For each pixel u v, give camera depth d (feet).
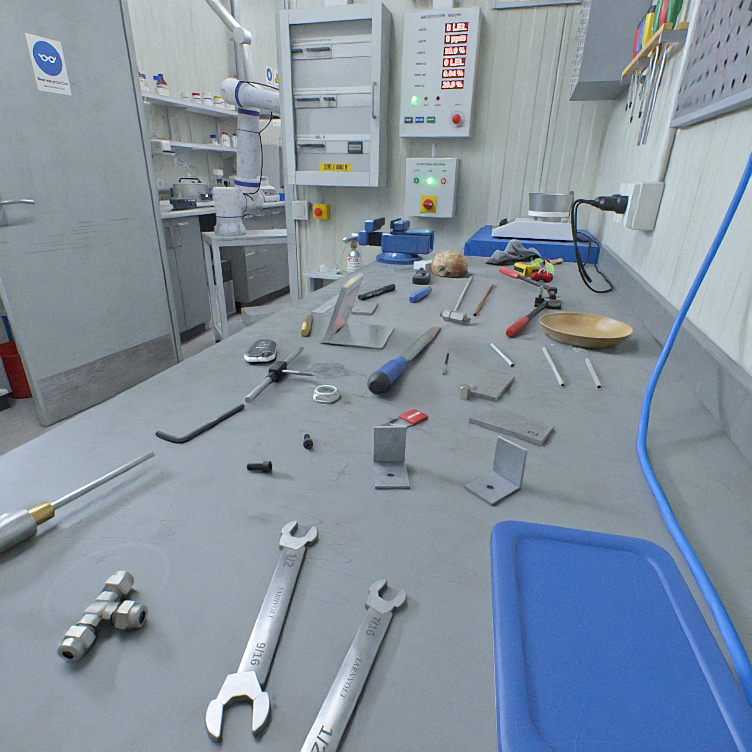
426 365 2.198
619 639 0.680
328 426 1.650
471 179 6.771
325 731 0.734
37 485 1.313
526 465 1.449
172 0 12.263
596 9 4.434
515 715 0.575
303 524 1.187
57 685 0.806
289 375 2.060
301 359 2.240
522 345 2.486
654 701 0.600
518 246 4.751
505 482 1.350
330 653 0.869
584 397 1.908
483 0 5.945
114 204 7.800
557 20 5.801
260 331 2.623
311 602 0.971
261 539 1.136
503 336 2.621
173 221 10.123
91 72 7.081
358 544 1.126
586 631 0.691
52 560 1.063
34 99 6.441
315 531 1.141
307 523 1.191
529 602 0.736
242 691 0.786
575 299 3.456
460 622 0.934
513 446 1.314
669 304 2.557
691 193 2.531
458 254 4.092
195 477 1.361
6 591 0.983
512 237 5.581
